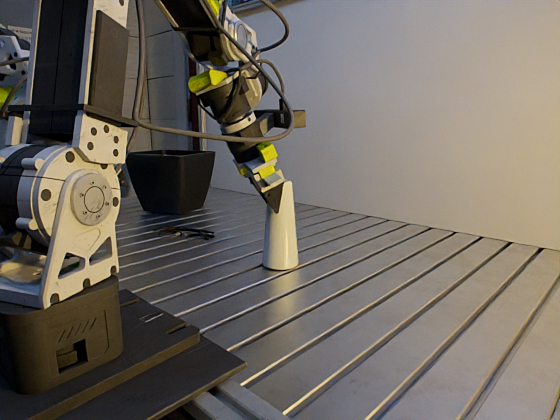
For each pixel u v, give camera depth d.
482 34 0.823
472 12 0.829
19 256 0.335
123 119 0.332
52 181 0.286
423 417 0.347
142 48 0.363
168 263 0.722
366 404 0.363
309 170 1.200
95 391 0.303
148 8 1.922
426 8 0.891
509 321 0.513
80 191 0.299
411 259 0.743
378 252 0.795
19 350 0.284
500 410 0.355
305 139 1.191
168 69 1.885
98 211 0.317
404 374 0.406
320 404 0.363
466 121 0.871
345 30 1.040
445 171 0.920
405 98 0.958
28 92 0.328
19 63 0.551
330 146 1.133
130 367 0.324
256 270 0.688
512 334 0.482
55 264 0.286
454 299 0.576
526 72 0.780
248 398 0.312
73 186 0.296
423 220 0.976
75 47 0.315
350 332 0.487
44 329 0.289
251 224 1.006
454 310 0.543
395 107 0.979
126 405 0.295
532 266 0.707
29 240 0.293
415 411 0.354
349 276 0.662
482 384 0.392
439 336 0.477
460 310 0.543
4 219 0.292
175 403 0.298
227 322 0.522
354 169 1.090
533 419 0.344
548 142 0.774
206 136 0.374
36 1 0.330
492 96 0.828
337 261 0.732
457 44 0.859
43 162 0.285
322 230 0.941
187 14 0.491
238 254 0.771
